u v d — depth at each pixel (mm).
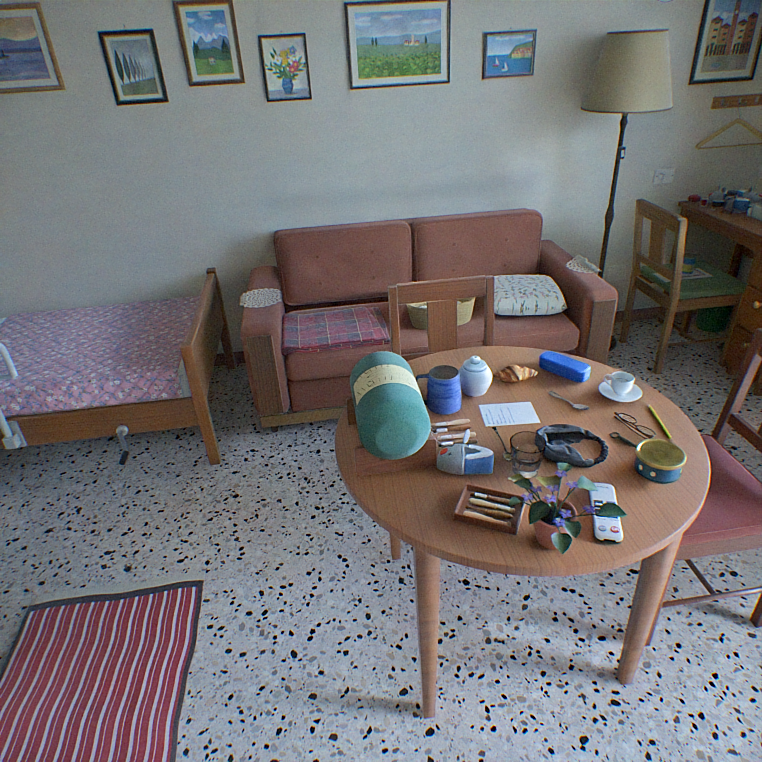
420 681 1608
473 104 2971
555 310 2766
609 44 2697
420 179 3125
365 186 3103
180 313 2991
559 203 3299
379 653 1830
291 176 3025
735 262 3551
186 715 1691
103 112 2762
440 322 2275
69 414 2460
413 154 3054
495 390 1720
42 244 3025
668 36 2937
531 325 2783
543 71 2938
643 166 3259
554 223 3356
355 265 3003
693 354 3346
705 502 1667
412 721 1645
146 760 1580
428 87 2902
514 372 1738
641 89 2663
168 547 2260
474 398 1689
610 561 1158
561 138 3118
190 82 2734
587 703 1664
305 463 2664
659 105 2697
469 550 1198
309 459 2688
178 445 2832
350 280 3043
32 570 2194
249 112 2848
